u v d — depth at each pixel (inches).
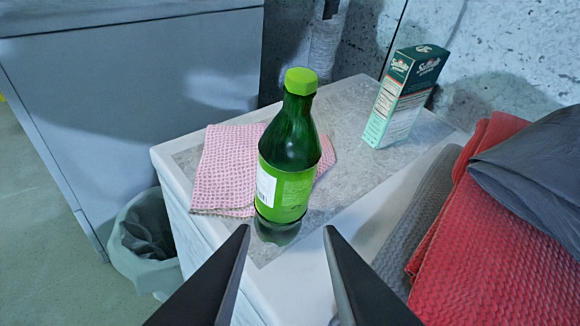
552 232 10.83
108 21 27.08
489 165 13.20
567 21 28.94
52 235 48.79
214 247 15.70
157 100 34.83
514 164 12.62
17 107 26.49
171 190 18.49
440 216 14.08
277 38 58.59
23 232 48.58
